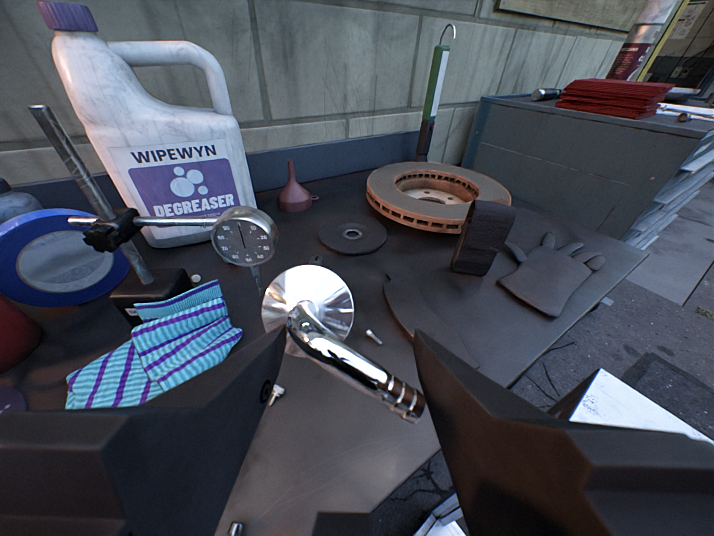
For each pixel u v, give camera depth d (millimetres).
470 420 74
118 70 309
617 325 1453
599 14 954
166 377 238
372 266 419
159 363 266
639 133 565
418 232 502
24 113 381
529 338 321
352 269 411
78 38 290
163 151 353
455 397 82
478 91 854
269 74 518
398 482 210
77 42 288
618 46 1177
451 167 650
